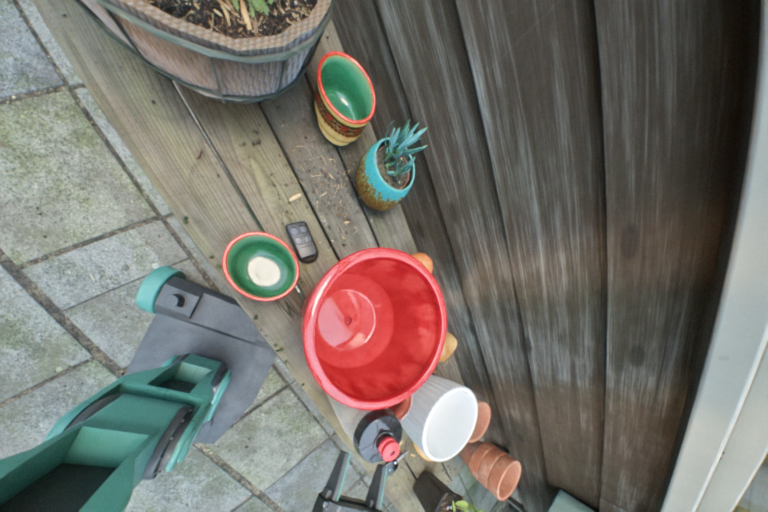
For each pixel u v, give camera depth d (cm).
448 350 44.7
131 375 41.5
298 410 113.4
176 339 71.3
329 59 25.7
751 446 21.5
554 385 40.5
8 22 50.8
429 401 36.5
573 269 28.2
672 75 15.0
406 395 25.5
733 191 15.7
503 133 25.8
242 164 27.7
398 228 41.4
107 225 69.6
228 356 79.9
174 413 37.4
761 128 12.0
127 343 76.3
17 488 19.8
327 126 29.4
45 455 22.1
